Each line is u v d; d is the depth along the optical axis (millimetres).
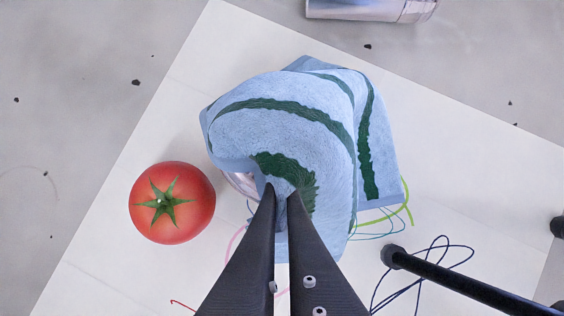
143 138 264
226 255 246
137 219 210
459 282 190
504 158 251
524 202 245
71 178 262
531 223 242
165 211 210
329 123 149
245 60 273
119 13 287
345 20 277
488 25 272
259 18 280
